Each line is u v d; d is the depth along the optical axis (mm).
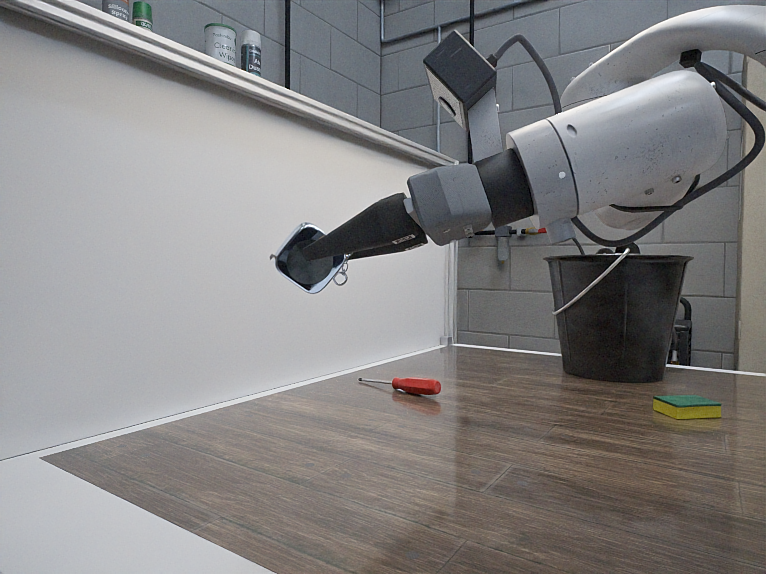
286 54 2017
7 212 605
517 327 2281
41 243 637
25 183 620
